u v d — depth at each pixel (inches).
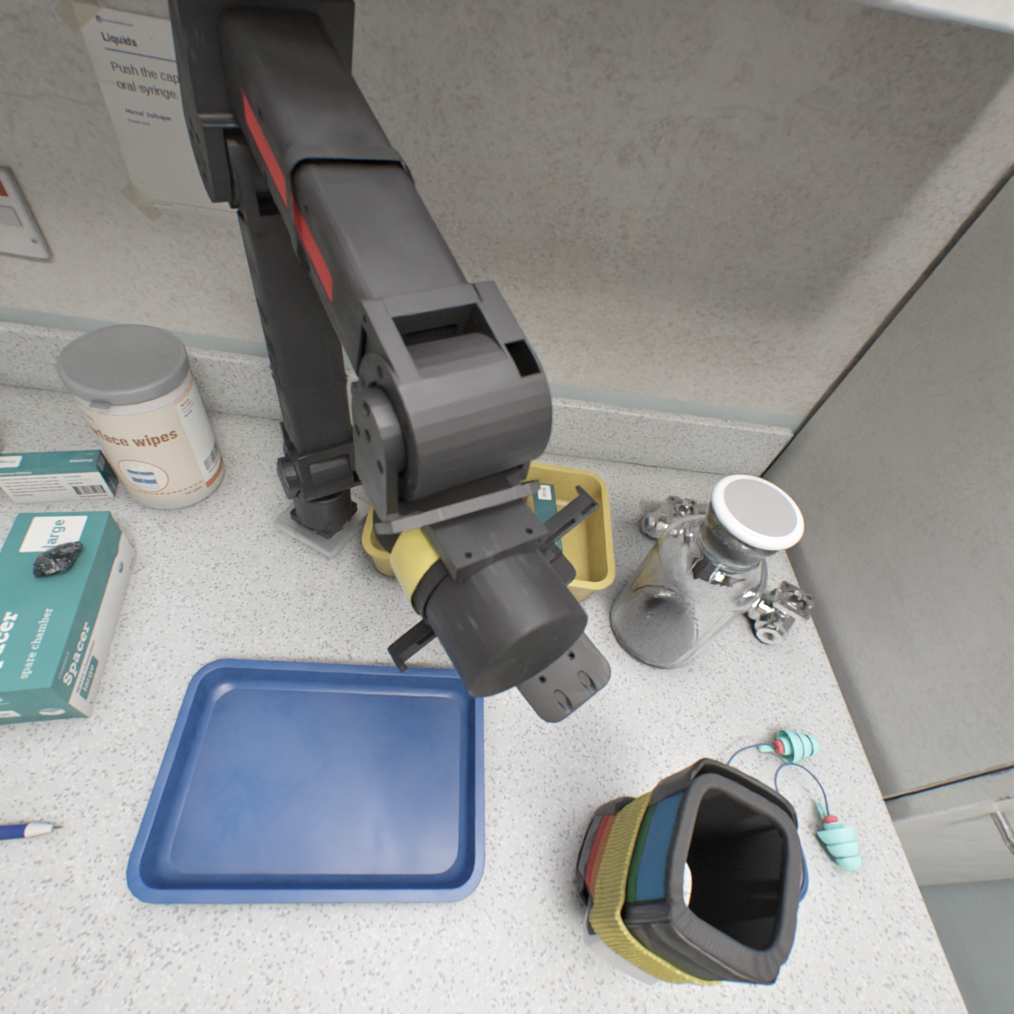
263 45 9.83
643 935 11.61
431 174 19.82
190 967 14.67
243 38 9.78
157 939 14.92
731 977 10.37
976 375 19.40
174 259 22.58
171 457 21.56
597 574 23.58
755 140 18.74
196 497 23.78
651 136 18.72
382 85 17.79
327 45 10.36
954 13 8.27
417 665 20.95
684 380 26.75
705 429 27.79
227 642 20.41
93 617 18.42
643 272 22.50
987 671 17.84
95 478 22.54
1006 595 17.54
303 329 15.86
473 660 8.45
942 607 19.64
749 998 16.02
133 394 18.78
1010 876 35.04
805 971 16.64
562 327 24.60
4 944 14.41
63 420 25.91
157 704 18.69
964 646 18.68
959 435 19.77
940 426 20.56
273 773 17.82
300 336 15.95
